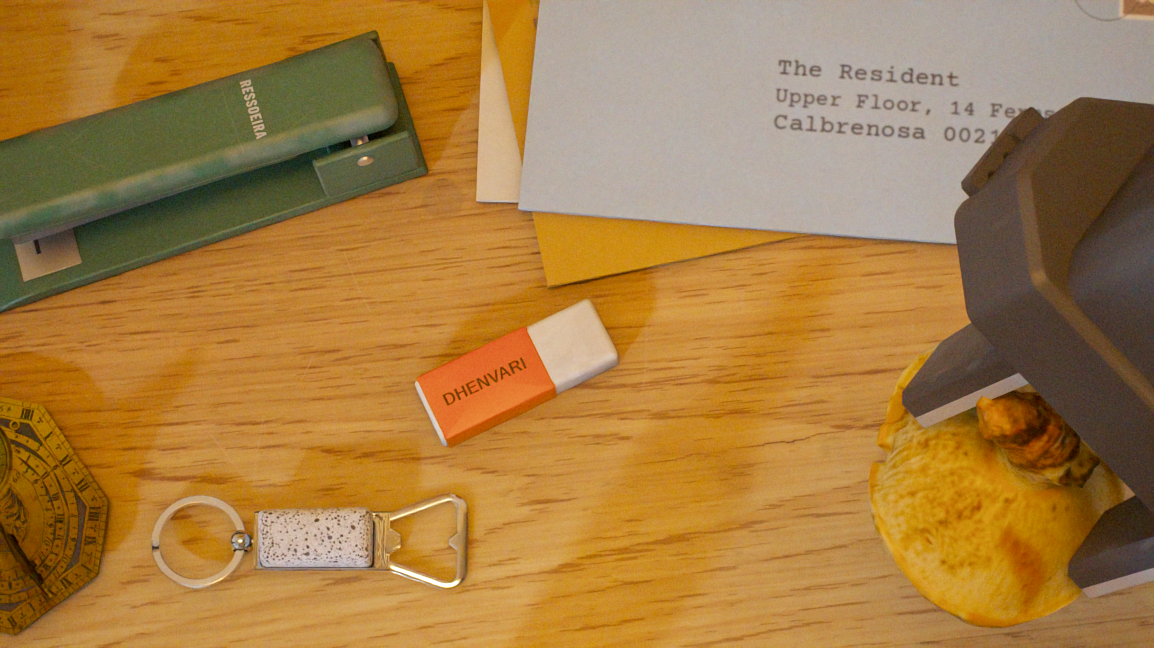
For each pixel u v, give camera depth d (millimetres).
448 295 931
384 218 940
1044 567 622
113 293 937
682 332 923
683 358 921
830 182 927
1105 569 606
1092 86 930
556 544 906
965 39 938
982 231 549
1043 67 933
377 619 902
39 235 916
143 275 939
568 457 913
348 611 903
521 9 949
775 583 898
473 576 904
